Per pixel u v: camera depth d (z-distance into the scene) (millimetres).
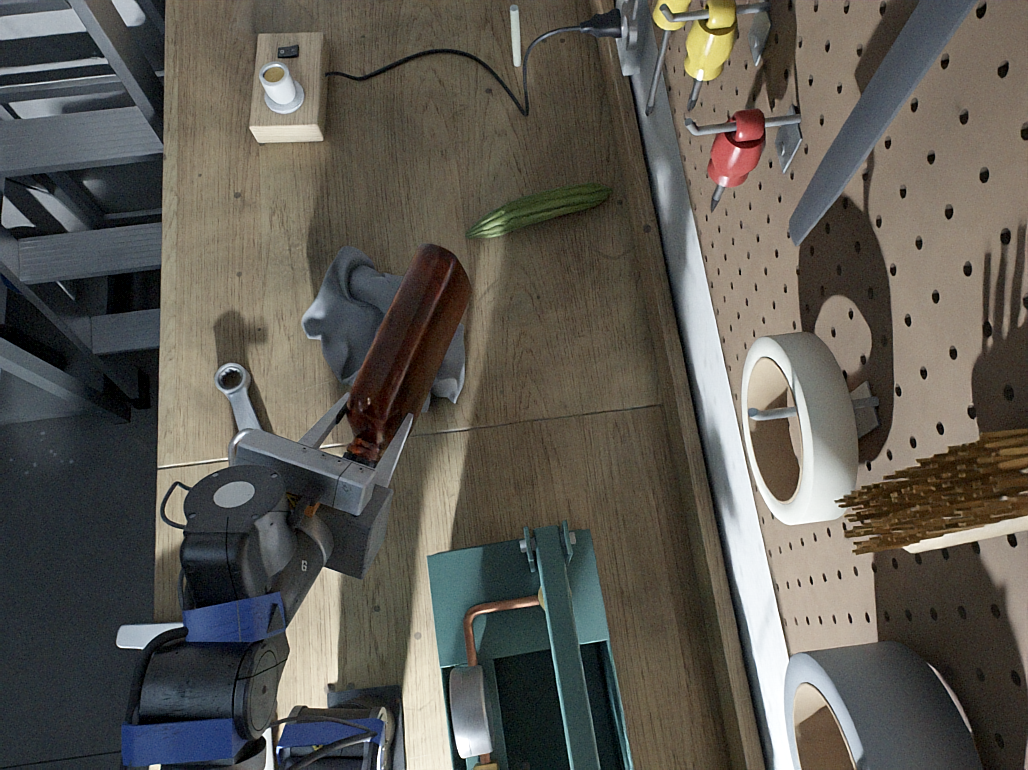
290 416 928
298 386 940
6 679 1703
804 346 400
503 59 1078
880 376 386
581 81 1064
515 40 1025
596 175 1019
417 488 899
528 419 921
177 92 1073
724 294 637
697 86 527
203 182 1029
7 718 1679
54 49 1350
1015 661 306
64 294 1570
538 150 1032
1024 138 265
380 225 1004
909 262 346
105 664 1707
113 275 1886
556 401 927
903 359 362
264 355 953
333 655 845
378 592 864
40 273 1424
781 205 488
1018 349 280
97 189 1736
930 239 327
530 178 1020
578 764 584
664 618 849
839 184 325
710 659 835
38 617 1741
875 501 281
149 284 1984
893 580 400
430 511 890
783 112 467
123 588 1756
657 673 832
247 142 1046
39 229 1856
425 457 909
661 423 915
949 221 312
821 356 393
